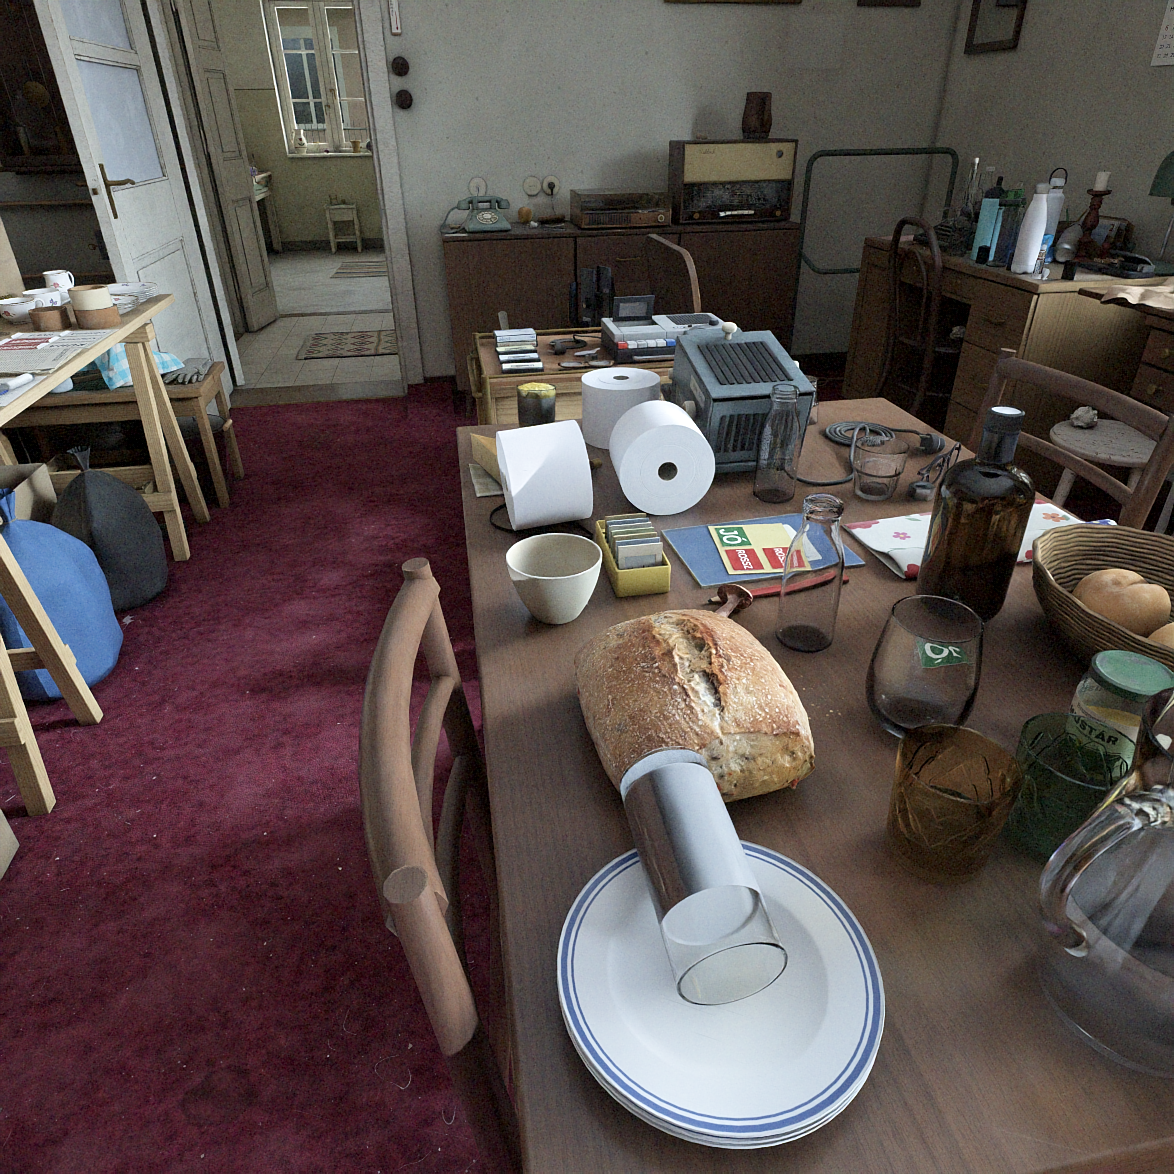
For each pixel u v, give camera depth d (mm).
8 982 1312
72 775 1727
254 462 3302
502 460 1003
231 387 4170
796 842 584
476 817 844
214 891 1462
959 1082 438
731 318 3686
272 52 7902
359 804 1643
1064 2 3040
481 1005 1267
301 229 8588
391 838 446
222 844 1557
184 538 2558
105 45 2817
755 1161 406
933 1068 445
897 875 558
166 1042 1223
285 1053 1206
